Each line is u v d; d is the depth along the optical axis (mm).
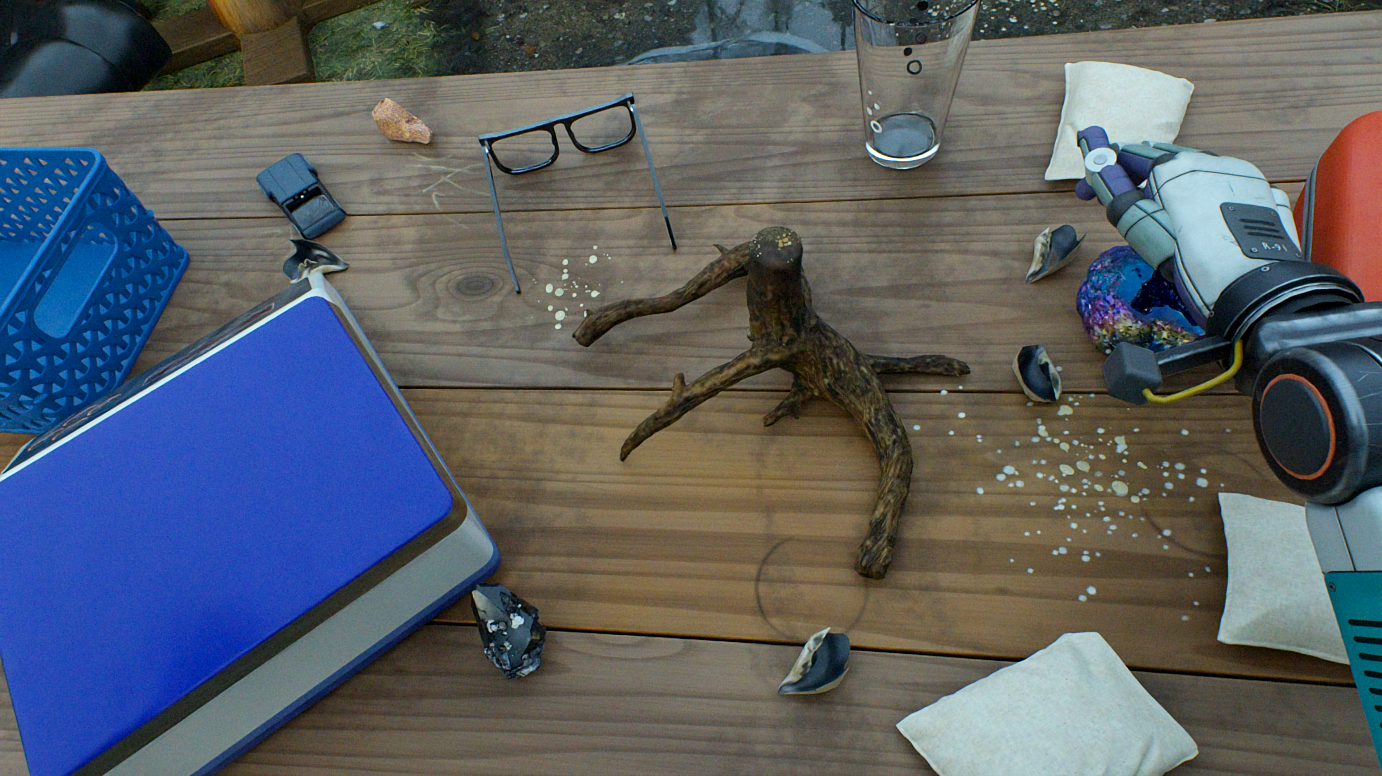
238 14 2135
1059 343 587
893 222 662
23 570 497
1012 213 647
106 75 1376
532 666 515
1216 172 472
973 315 609
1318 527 385
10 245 801
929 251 642
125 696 449
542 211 728
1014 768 434
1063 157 643
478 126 794
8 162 706
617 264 685
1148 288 550
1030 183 659
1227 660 474
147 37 1436
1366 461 349
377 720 533
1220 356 430
